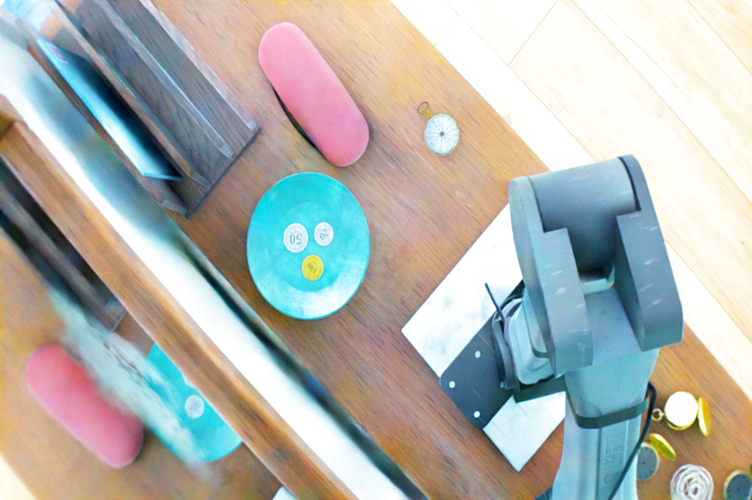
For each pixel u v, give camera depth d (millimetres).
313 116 916
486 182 952
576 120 1778
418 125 956
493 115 955
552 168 1775
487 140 954
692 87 1779
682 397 924
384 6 961
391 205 952
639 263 530
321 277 940
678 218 1769
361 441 1013
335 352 947
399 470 1084
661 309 518
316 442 783
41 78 1047
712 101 1778
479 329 932
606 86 1781
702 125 1776
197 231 953
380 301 948
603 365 533
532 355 733
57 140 825
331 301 926
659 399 941
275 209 935
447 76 957
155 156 902
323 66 912
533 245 542
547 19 1787
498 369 924
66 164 774
